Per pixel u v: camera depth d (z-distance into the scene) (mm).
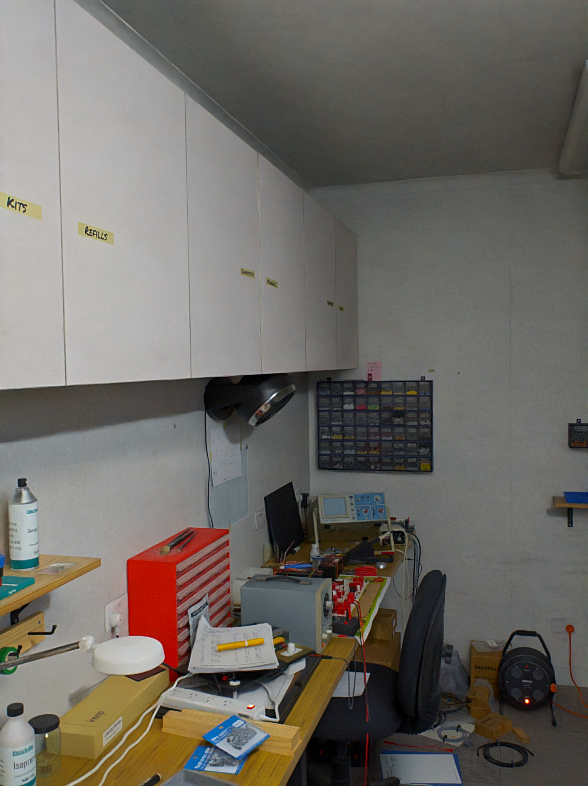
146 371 1631
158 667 2030
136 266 1589
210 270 1985
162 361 1707
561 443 3693
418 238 3838
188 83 2426
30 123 1237
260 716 1793
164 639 2078
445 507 3864
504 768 2982
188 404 2520
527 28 2079
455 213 3782
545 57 2281
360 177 3729
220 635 2122
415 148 3235
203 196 1941
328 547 3559
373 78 2428
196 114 1899
